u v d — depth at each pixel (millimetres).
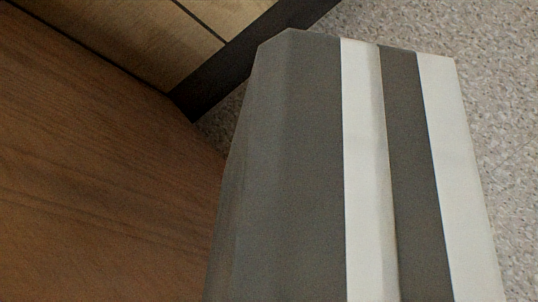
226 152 1161
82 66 834
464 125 69
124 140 735
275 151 62
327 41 75
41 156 538
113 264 490
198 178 848
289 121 65
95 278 454
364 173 62
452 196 61
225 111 1175
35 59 714
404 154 64
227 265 59
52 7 849
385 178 62
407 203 60
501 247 1031
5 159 487
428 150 65
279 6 1092
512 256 1025
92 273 456
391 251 56
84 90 764
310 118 65
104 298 443
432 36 1113
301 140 63
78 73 797
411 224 58
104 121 733
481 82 1082
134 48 978
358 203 59
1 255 391
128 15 926
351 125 66
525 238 1025
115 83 894
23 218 442
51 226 463
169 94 1102
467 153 66
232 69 1144
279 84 69
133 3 916
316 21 1164
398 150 64
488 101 1074
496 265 57
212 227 738
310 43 74
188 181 803
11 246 406
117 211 570
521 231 1029
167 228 630
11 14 773
